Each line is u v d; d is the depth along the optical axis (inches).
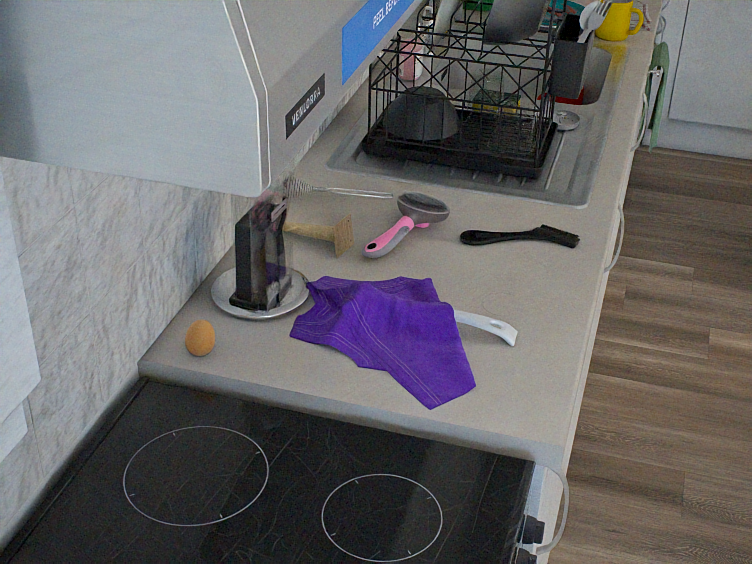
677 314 127.64
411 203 71.56
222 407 56.88
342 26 25.02
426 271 67.56
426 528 49.79
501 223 72.90
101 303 53.63
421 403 56.55
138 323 58.11
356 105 89.19
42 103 22.12
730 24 151.54
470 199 75.71
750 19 150.40
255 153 21.26
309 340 60.95
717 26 152.20
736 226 145.86
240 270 61.91
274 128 21.76
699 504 100.90
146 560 47.83
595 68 102.28
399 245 70.19
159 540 48.85
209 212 64.98
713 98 157.73
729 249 140.66
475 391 57.48
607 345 122.09
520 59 104.09
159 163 22.06
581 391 97.23
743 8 149.90
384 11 28.25
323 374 58.48
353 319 61.14
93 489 51.53
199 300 64.33
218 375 58.23
